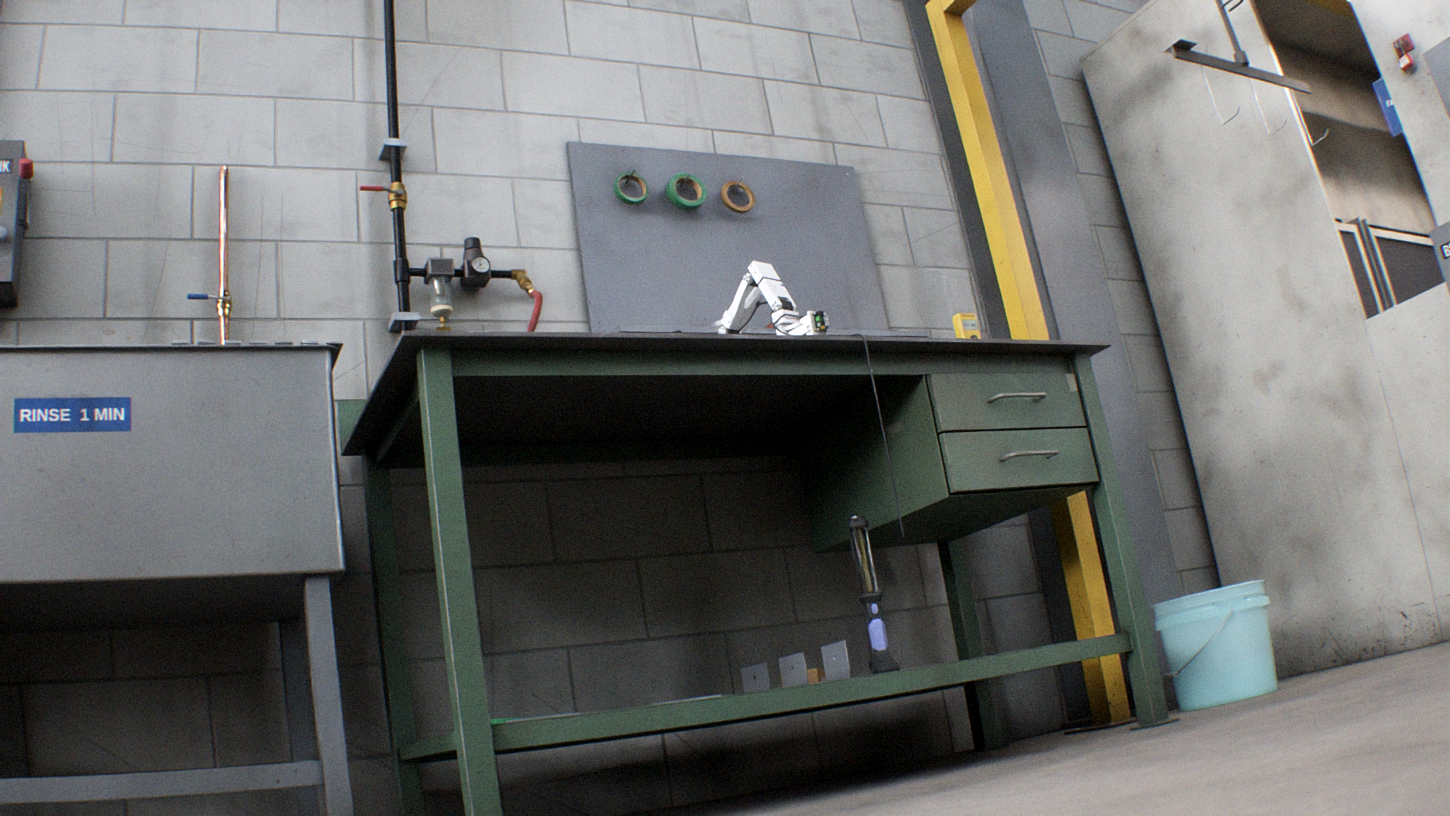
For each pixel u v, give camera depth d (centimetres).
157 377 188.5
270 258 271.4
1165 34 377.7
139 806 220.9
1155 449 375.0
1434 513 291.1
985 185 328.3
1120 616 253.2
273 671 242.4
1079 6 437.1
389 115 289.2
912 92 379.4
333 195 283.3
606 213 312.6
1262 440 347.8
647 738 273.2
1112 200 405.7
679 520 295.1
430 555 265.8
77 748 219.1
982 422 249.1
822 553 309.3
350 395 269.6
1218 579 369.6
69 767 217.1
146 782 170.0
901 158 367.3
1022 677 323.7
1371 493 310.8
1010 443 250.6
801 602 302.0
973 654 302.3
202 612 214.8
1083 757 197.0
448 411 199.6
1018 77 359.2
